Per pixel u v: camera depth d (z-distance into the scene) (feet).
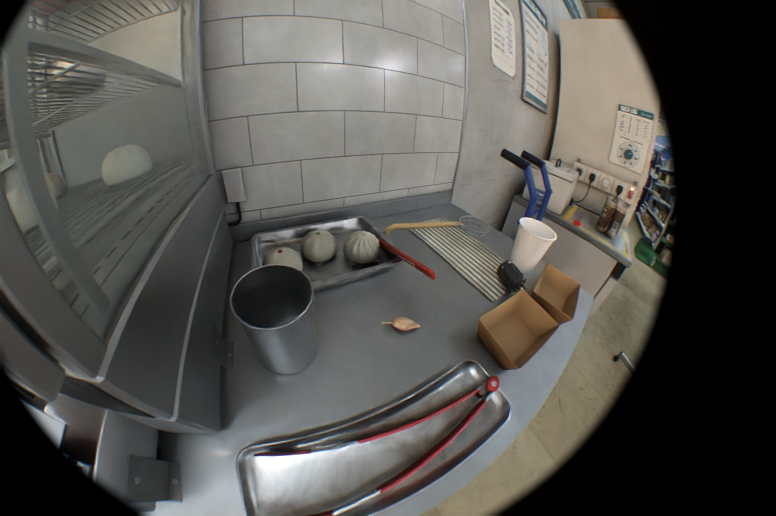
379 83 1.258
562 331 0.452
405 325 0.735
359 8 0.986
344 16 0.996
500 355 0.470
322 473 0.269
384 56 1.178
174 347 0.352
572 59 1.291
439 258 1.166
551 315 0.528
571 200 1.752
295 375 0.601
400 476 0.210
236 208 1.357
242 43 0.933
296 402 0.502
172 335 0.365
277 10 0.889
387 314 0.844
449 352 0.607
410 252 1.254
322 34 1.026
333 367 0.630
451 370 0.501
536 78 1.664
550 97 1.985
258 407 0.474
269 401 0.499
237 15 0.842
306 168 1.383
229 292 0.986
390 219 1.672
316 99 1.205
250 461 0.287
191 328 0.472
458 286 0.929
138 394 0.174
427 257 1.190
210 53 0.903
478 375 0.464
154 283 0.361
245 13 0.849
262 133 1.205
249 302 0.653
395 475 0.236
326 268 1.156
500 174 2.158
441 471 0.203
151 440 0.222
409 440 0.334
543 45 1.453
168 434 0.300
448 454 0.252
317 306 0.917
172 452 0.246
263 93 1.103
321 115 1.258
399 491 0.184
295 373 0.608
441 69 1.316
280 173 1.347
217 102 1.045
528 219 0.953
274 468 0.278
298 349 0.532
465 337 0.649
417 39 1.164
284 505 0.167
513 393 0.348
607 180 1.195
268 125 1.195
